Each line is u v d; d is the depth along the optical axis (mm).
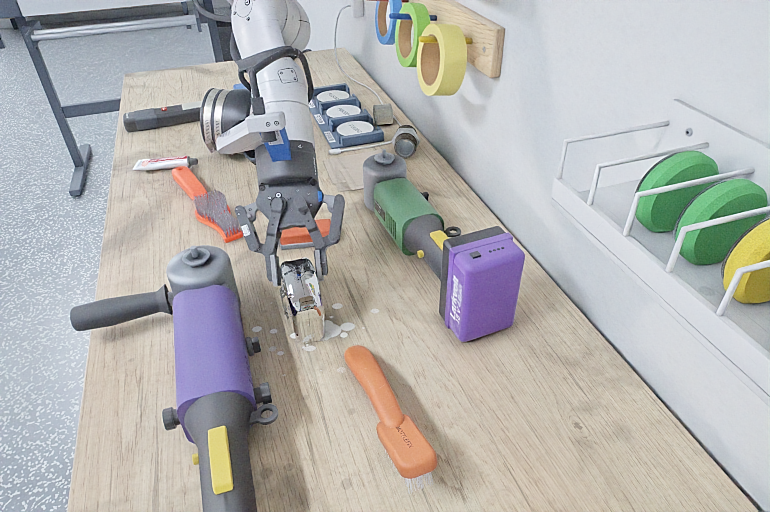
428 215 769
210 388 527
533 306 719
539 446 556
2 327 1996
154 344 679
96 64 4287
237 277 778
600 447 554
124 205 936
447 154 1081
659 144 543
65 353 1889
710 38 472
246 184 984
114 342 683
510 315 663
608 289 679
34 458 1571
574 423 577
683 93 510
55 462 1560
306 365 647
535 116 755
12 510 1451
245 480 474
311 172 675
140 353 668
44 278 2214
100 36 4887
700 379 564
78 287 2165
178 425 585
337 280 768
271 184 678
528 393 609
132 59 4365
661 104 538
